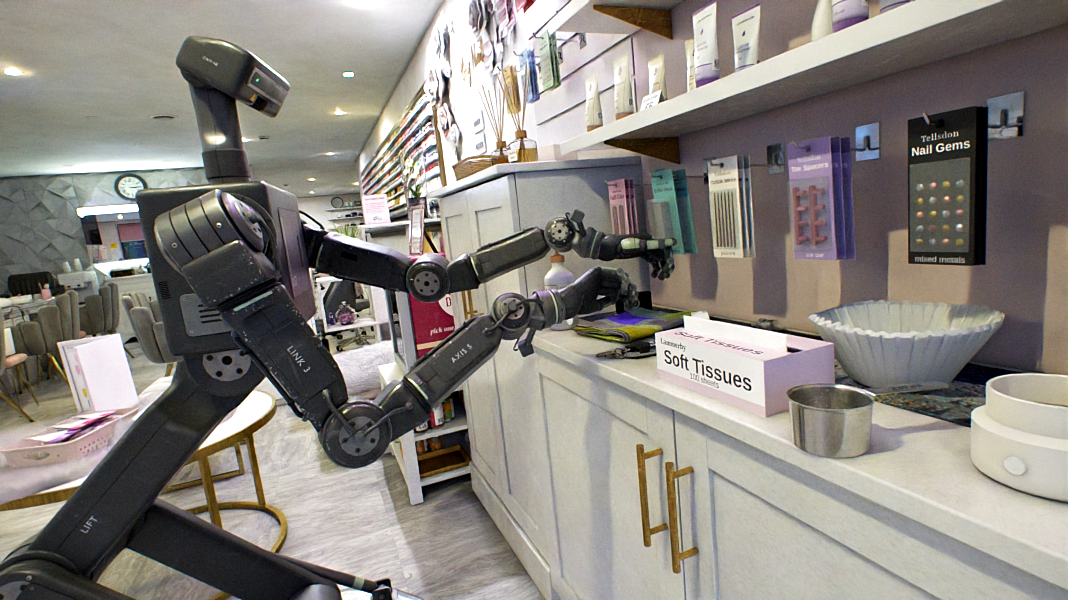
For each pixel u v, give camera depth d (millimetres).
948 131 626
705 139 1183
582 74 1628
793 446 565
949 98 735
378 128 5872
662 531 874
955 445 527
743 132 1080
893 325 780
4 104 3967
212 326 774
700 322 796
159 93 4089
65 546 792
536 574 1556
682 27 1195
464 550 1792
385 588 1188
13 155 5700
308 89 4392
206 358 796
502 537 1843
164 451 811
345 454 716
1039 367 689
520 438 1560
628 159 1414
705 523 763
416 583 1649
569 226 1091
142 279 7155
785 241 1027
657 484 866
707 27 888
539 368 1277
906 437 553
